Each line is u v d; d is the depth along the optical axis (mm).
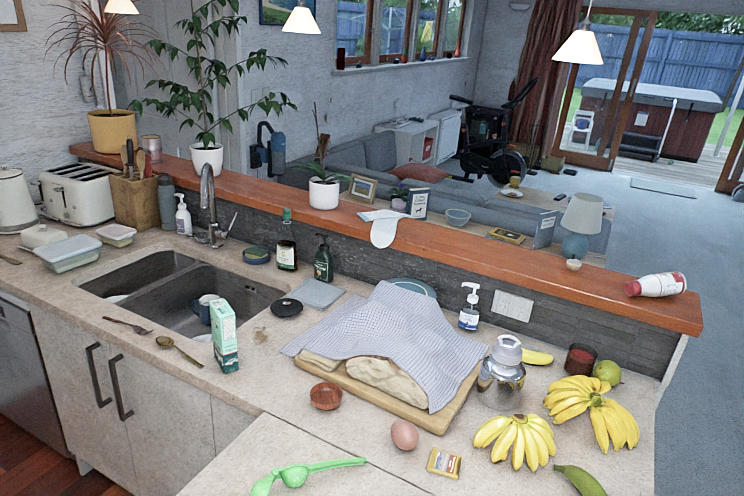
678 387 2764
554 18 6469
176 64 3193
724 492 2142
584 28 1217
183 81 3216
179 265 1969
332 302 1615
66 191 1933
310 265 1838
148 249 1890
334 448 1080
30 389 1849
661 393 1393
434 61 5641
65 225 1993
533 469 1055
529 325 1502
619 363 1410
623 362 1404
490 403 1223
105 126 2109
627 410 1259
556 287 1387
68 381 1678
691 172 7266
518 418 1099
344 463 1033
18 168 1928
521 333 1525
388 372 1181
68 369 1644
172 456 1514
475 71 7244
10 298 1656
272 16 3171
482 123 5434
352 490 989
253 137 3339
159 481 1620
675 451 2334
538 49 6675
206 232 1988
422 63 5352
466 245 1576
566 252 2567
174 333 1407
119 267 1795
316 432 1117
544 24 6551
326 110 4037
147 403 1469
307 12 1560
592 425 1202
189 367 1282
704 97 7801
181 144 3415
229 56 3008
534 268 1463
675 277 1329
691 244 4709
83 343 1526
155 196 2000
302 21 1549
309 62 3666
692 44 15552
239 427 1281
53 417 1840
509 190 4370
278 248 1763
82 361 1574
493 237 2738
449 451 1097
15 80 1987
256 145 3342
